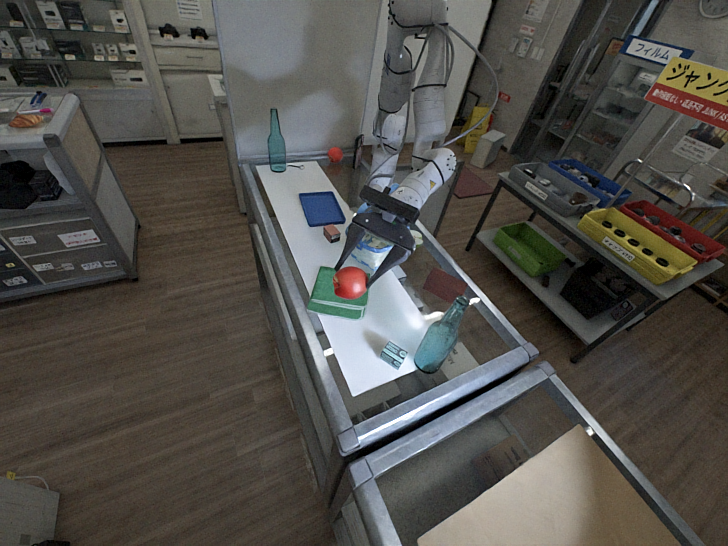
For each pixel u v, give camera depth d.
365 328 0.791
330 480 0.835
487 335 1.978
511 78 4.066
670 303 2.502
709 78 1.352
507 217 3.086
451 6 1.789
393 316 0.832
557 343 2.017
